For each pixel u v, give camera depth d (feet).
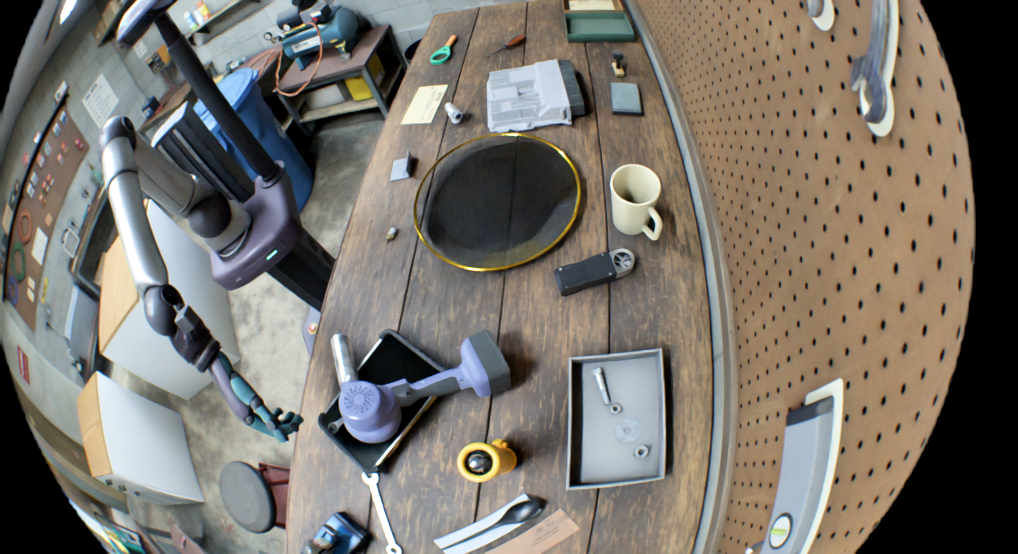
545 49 3.296
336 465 1.738
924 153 0.182
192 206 2.181
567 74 2.802
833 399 0.469
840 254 0.568
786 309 0.860
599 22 3.393
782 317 0.882
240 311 6.238
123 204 1.187
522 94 2.938
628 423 1.567
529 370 1.856
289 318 5.905
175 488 3.484
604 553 1.210
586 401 1.688
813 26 0.513
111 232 7.927
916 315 0.209
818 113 0.620
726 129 1.370
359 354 2.100
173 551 1.977
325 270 3.991
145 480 2.797
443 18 4.140
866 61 0.300
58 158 4.646
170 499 3.440
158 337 4.153
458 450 1.698
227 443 4.747
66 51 3.512
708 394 1.534
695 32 1.520
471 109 3.020
